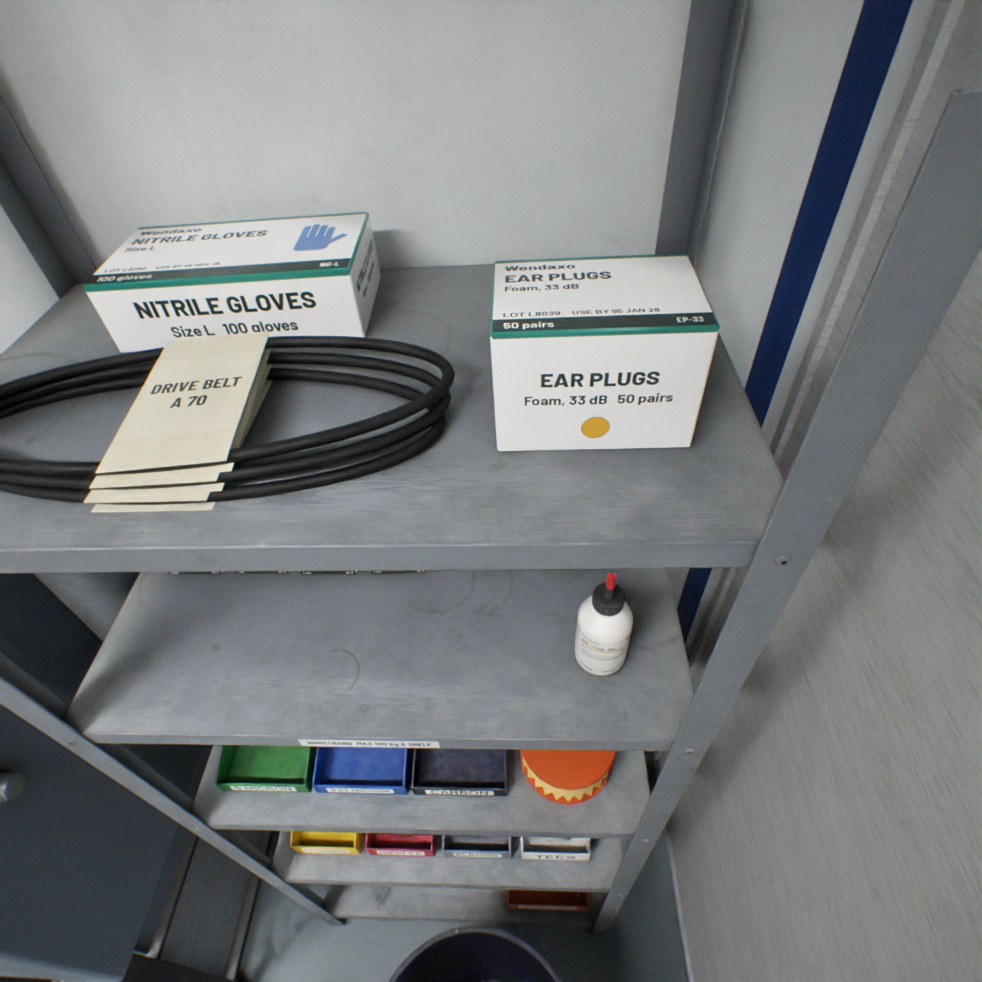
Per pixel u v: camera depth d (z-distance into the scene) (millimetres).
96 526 415
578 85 547
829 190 602
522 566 397
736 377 486
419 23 518
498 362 385
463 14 513
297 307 539
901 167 544
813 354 697
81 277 684
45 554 408
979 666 462
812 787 740
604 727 615
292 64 543
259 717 645
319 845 1197
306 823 881
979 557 460
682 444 429
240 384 468
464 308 590
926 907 530
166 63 546
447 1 507
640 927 1494
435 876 1151
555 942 1484
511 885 1133
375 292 616
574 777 833
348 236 559
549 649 680
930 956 525
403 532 394
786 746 813
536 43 525
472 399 488
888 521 574
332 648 698
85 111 577
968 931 479
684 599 1137
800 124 563
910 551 542
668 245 633
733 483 405
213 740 645
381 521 402
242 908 1533
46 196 619
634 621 697
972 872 473
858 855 638
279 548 393
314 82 553
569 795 852
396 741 625
